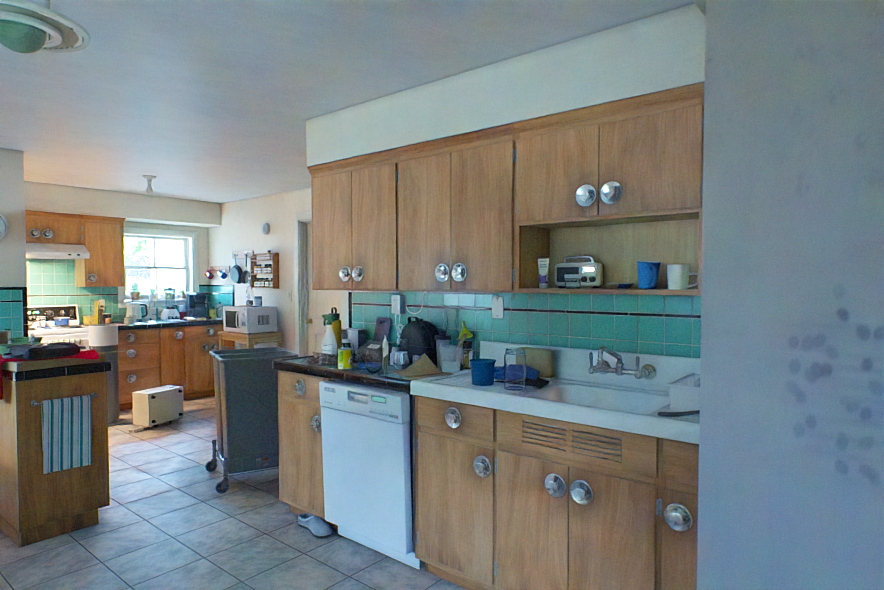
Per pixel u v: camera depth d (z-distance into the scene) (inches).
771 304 23.76
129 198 243.52
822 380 22.67
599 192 87.96
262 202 252.76
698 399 74.40
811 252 22.80
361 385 111.60
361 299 141.67
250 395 145.92
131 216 244.30
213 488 146.90
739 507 24.76
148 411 203.40
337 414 112.06
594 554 79.55
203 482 151.31
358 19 82.77
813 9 22.53
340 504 113.22
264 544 115.56
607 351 90.29
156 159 177.35
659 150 81.87
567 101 90.62
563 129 92.07
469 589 98.26
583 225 100.39
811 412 22.94
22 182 165.95
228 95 116.48
